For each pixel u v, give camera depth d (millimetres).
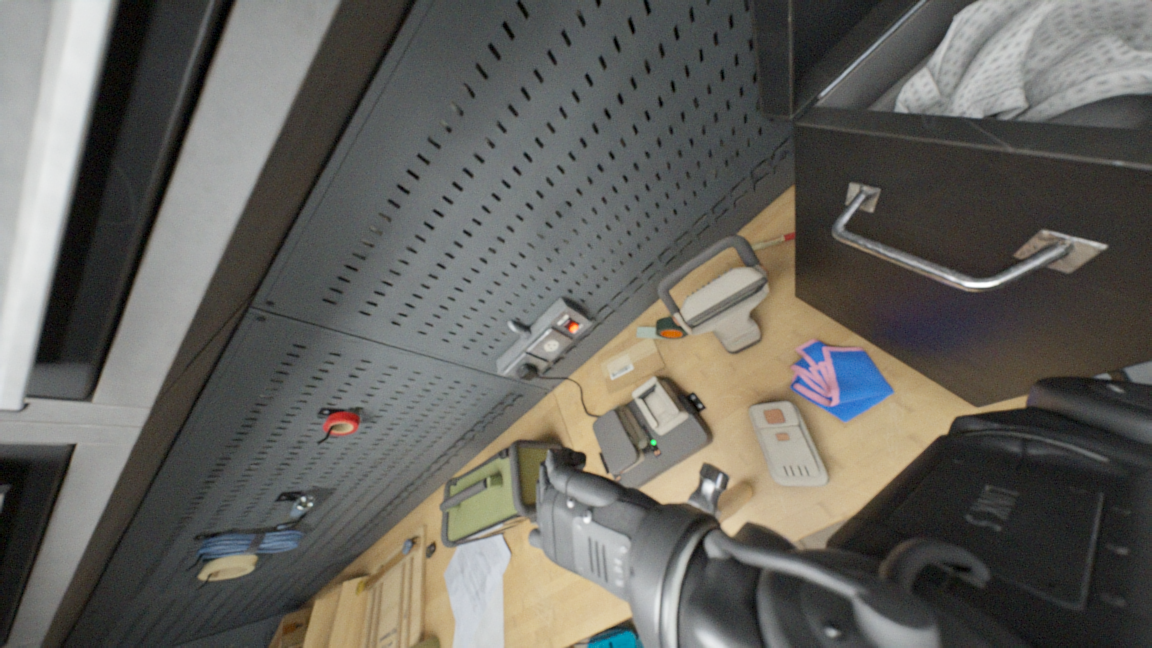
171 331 204
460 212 398
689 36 357
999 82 187
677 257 645
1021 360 250
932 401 377
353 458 705
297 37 138
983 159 170
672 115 417
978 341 272
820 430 436
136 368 212
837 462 411
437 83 299
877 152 217
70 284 168
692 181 514
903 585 78
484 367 654
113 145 140
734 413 520
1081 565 88
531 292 551
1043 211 166
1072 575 85
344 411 577
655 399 569
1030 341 231
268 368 451
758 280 389
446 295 483
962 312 262
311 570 1112
